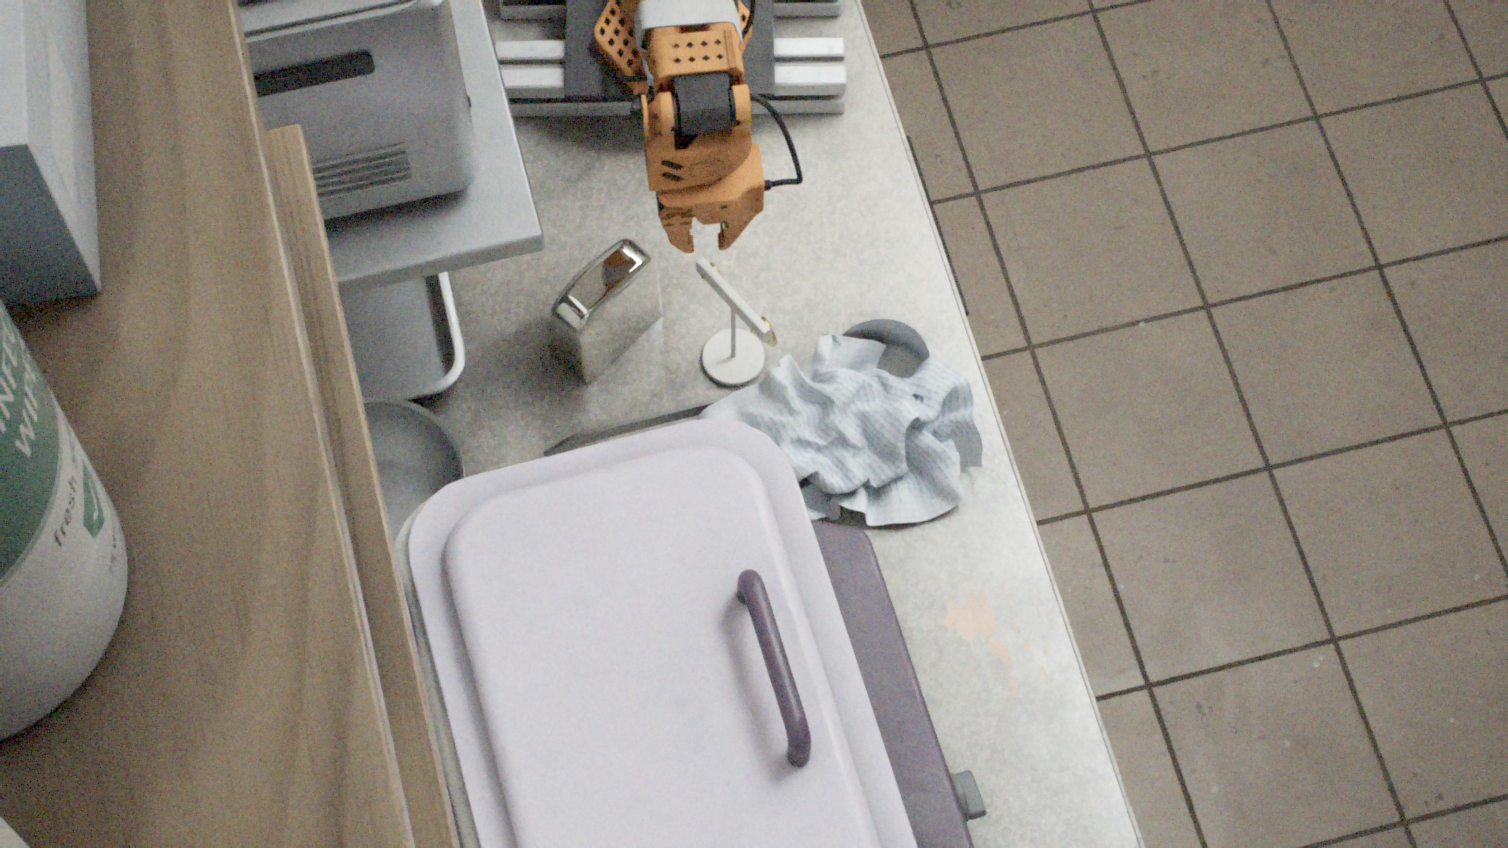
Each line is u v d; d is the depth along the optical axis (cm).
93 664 68.2
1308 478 264.2
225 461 71.4
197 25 77.7
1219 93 284.7
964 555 163.1
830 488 161.3
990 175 279.9
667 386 168.2
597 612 140.4
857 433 162.8
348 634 69.2
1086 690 159.2
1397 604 258.2
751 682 138.7
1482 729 252.5
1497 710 253.4
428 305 170.6
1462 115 283.6
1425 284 274.2
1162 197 278.8
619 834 134.9
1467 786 249.9
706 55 144.1
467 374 168.6
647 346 169.5
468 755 138.8
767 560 141.9
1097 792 156.3
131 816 66.9
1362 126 282.9
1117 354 270.4
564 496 143.5
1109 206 278.3
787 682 134.7
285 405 72.1
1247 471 264.5
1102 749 157.5
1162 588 258.8
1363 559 260.3
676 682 138.7
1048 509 262.6
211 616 69.4
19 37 67.4
